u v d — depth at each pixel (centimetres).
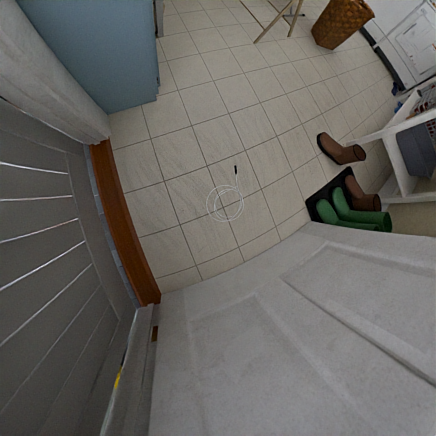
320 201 77.0
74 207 55.0
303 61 122.7
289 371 11.9
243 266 64.3
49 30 36.5
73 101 51.0
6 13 21.9
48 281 25.7
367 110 112.2
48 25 35.2
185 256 68.6
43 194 41.1
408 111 81.0
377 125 107.6
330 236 53.9
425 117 43.8
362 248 35.8
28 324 13.4
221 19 131.0
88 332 24.4
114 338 29.8
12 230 24.4
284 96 107.4
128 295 55.7
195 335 31.4
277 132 97.0
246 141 93.5
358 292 22.1
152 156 86.4
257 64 115.5
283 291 38.4
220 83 106.4
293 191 84.1
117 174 81.0
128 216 73.5
